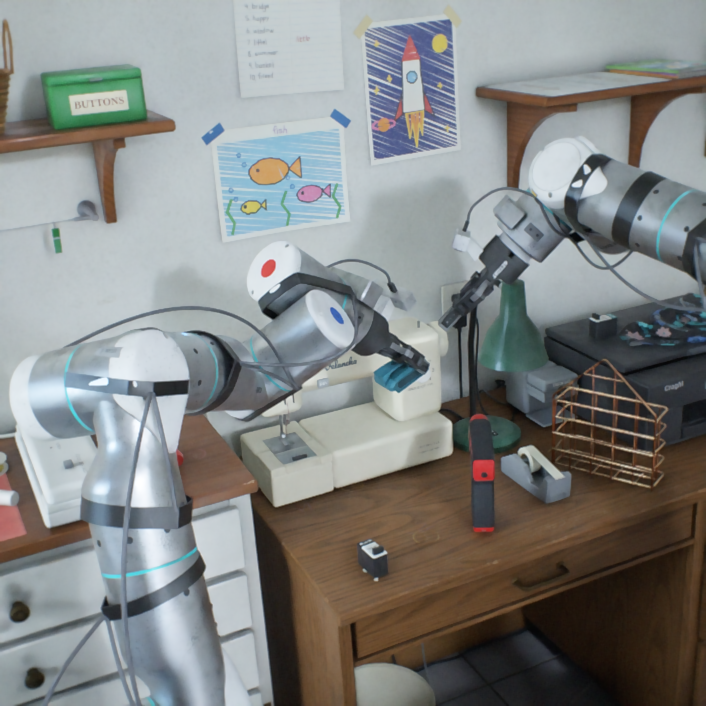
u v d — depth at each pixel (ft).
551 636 8.106
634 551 6.006
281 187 6.369
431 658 8.238
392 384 5.295
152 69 5.787
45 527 4.990
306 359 4.421
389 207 6.763
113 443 3.287
